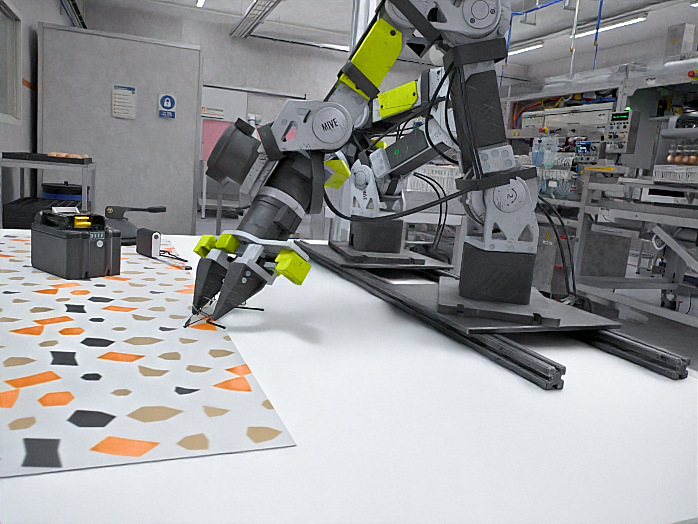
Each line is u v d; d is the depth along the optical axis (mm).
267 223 605
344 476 320
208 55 10410
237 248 616
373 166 947
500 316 604
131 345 501
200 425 363
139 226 5808
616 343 602
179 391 413
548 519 296
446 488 317
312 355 520
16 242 955
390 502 299
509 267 645
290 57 10906
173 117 5723
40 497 277
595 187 4313
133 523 264
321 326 617
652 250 9957
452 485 321
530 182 644
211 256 624
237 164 615
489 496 313
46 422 350
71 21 7605
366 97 609
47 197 4994
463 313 615
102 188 5630
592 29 9109
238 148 613
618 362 582
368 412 408
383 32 599
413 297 679
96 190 5615
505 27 614
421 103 870
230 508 282
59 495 280
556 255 4804
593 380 520
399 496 305
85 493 283
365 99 612
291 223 610
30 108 5360
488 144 630
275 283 817
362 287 836
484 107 623
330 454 343
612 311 4832
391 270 1012
